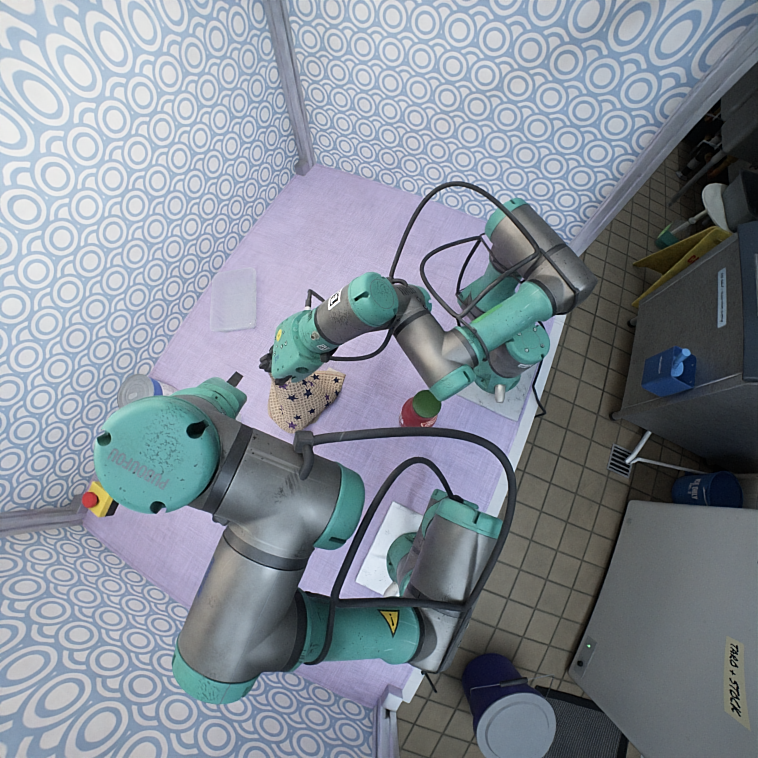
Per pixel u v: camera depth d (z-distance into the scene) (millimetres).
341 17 536
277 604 175
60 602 432
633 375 1422
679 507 1089
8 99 308
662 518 1150
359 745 462
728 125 1513
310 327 401
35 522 537
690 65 387
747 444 1048
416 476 726
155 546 673
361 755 440
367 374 793
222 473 166
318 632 200
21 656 333
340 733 476
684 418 1137
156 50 413
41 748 280
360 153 893
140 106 445
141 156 503
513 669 1131
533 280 393
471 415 765
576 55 444
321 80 704
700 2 346
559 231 836
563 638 1268
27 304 427
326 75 686
